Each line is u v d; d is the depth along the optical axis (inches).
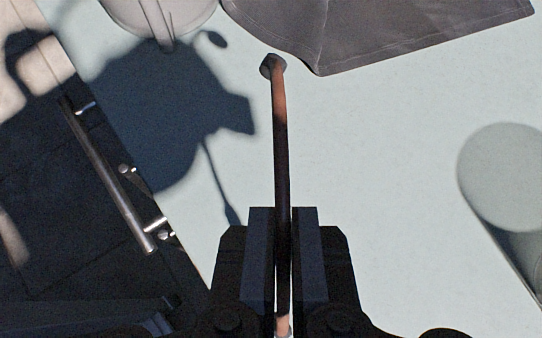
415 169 11.45
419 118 11.79
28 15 48.72
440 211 11.17
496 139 11.63
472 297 10.65
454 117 11.79
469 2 12.59
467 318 10.54
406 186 11.34
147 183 11.42
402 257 10.90
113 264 42.02
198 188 11.36
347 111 11.85
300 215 4.52
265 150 11.60
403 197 11.27
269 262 3.90
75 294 41.37
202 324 3.27
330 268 4.05
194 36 12.44
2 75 46.94
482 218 11.12
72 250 42.37
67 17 12.62
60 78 46.81
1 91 46.49
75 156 44.67
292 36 12.12
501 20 12.44
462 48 12.29
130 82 12.11
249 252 4.03
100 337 3.18
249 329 3.22
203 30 12.49
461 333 3.14
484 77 12.07
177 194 11.33
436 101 11.91
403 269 10.83
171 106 11.93
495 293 10.67
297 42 11.96
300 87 12.04
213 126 11.78
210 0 12.72
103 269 41.91
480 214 11.15
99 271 41.87
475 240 10.99
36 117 45.75
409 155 11.54
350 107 11.88
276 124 4.66
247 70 12.17
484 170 11.43
